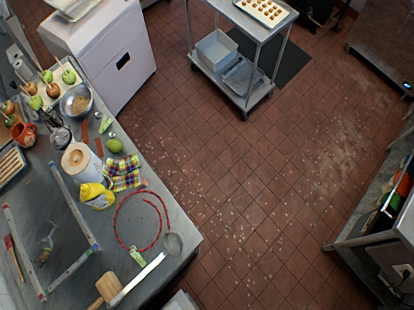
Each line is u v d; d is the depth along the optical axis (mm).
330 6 2311
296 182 1877
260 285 1575
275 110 2153
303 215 1770
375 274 1392
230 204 1802
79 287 808
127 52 1800
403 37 1817
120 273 834
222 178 1886
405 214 882
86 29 1424
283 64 2375
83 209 927
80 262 827
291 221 1752
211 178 1885
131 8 1618
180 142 2013
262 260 1642
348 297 1529
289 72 2332
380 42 2022
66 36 1370
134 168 984
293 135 2049
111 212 925
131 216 920
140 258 835
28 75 2020
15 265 816
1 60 2173
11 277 788
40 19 2717
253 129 2070
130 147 1041
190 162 1939
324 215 1770
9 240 853
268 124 2092
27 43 2258
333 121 2112
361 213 1556
